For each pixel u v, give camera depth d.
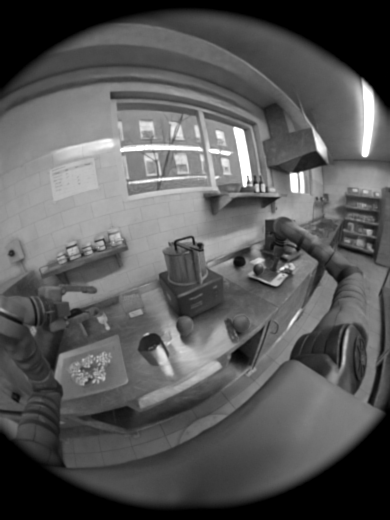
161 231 0.929
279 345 1.129
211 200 1.035
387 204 0.928
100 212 0.711
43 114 0.289
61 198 0.568
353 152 1.217
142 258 0.916
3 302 0.093
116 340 0.571
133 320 0.711
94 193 0.660
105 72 0.328
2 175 0.291
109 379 0.376
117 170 0.748
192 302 0.624
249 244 1.409
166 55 0.328
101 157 0.608
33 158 0.389
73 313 0.663
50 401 0.128
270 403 0.059
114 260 0.828
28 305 0.143
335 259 0.296
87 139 0.527
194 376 0.427
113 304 0.876
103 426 0.345
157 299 0.879
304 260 0.993
